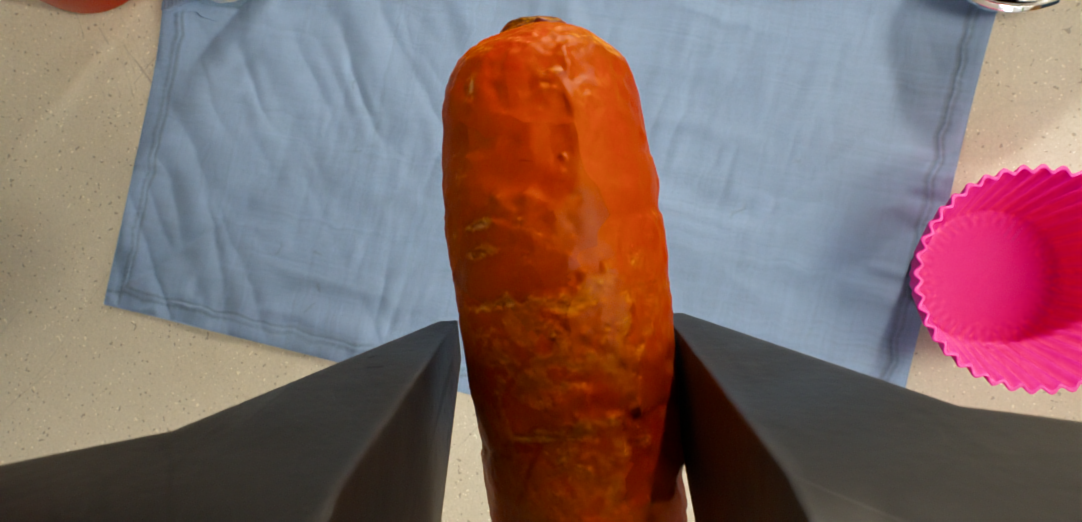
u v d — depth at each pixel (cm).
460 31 28.7
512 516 8.3
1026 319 25.7
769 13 27.1
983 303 25.8
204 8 29.9
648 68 27.7
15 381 31.0
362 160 29.1
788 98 27.0
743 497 5.8
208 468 5.1
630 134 8.4
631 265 8.0
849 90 26.7
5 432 31.0
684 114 27.5
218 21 30.0
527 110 8.0
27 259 31.1
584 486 7.9
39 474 5.2
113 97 30.7
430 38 28.9
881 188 26.5
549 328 7.8
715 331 8.8
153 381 30.3
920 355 26.3
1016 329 25.7
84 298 30.7
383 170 29.0
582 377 7.8
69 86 31.0
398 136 29.0
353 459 5.2
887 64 26.6
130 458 5.4
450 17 28.8
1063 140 25.8
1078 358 23.7
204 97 30.1
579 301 7.8
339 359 29.1
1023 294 25.7
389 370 7.5
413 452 6.9
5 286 31.2
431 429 7.9
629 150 8.3
